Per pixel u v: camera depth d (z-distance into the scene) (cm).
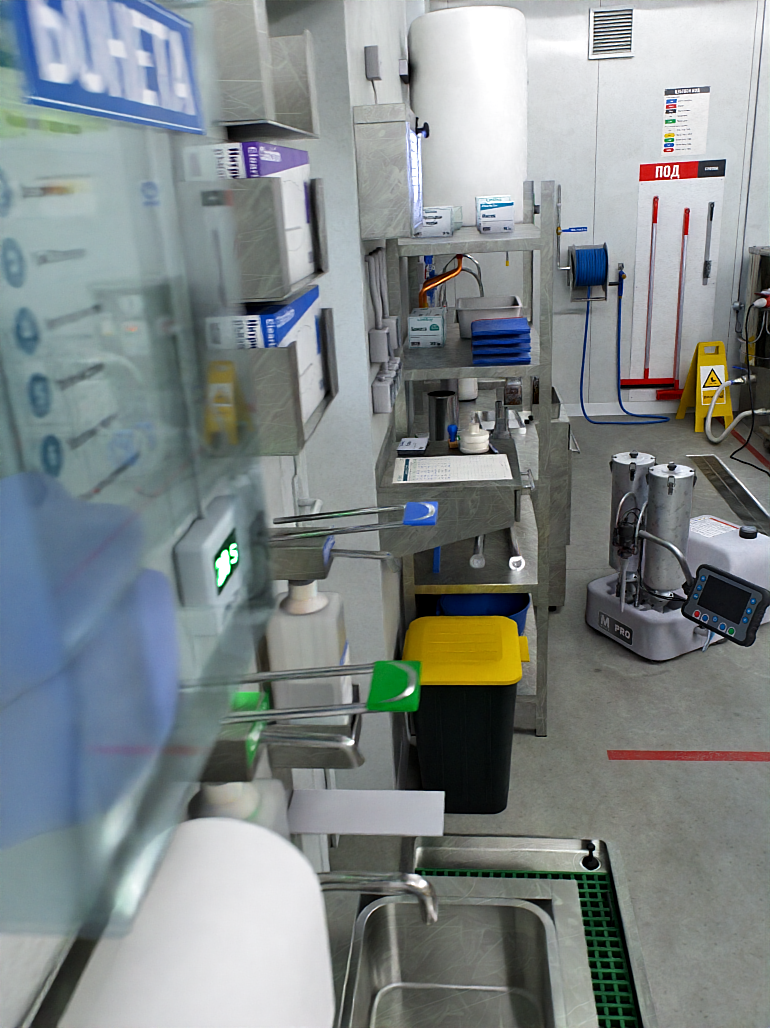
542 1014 111.8
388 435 237.3
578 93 586.4
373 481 208.4
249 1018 43.5
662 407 658.2
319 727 98.1
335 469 208.2
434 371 245.1
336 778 241.7
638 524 302.7
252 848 52.5
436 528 213.9
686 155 594.2
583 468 545.7
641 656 329.9
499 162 313.2
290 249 83.2
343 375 199.6
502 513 210.8
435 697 235.7
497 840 237.0
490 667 233.9
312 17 173.5
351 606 221.4
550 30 574.4
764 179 595.2
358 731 104.4
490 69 301.4
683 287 620.2
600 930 208.2
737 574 326.2
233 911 48.0
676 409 657.7
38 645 29.5
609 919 210.9
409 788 265.1
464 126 307.4
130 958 44.9
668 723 288.9
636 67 577.6
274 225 72.3
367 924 110.4
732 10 560.8
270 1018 44.6
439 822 104.7
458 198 316.6
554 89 586.9
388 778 240.0
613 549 336.4
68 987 50.5
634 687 310.3
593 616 346.0
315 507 195.0
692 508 470.9
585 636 346.6
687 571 298.0
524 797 258.3
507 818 250.2
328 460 207.5
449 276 339.2
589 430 626.3
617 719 292.6
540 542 260.8
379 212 188.5
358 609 221.5
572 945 104.2
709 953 203.4
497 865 232.6
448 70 302.2
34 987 47.5
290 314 82.7
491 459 227.8
